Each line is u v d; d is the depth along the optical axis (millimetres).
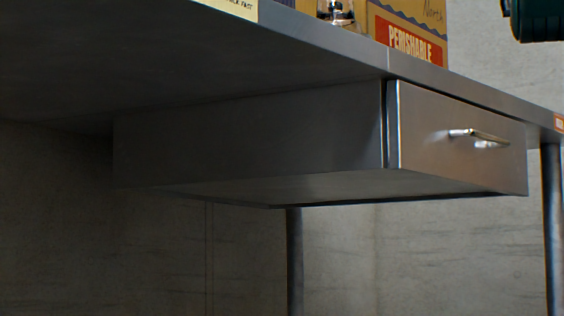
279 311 2695
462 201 2946
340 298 2927
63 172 2149
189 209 2451
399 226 3060
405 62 1624
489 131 1851
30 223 2067
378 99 1620
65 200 2146
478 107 1852
